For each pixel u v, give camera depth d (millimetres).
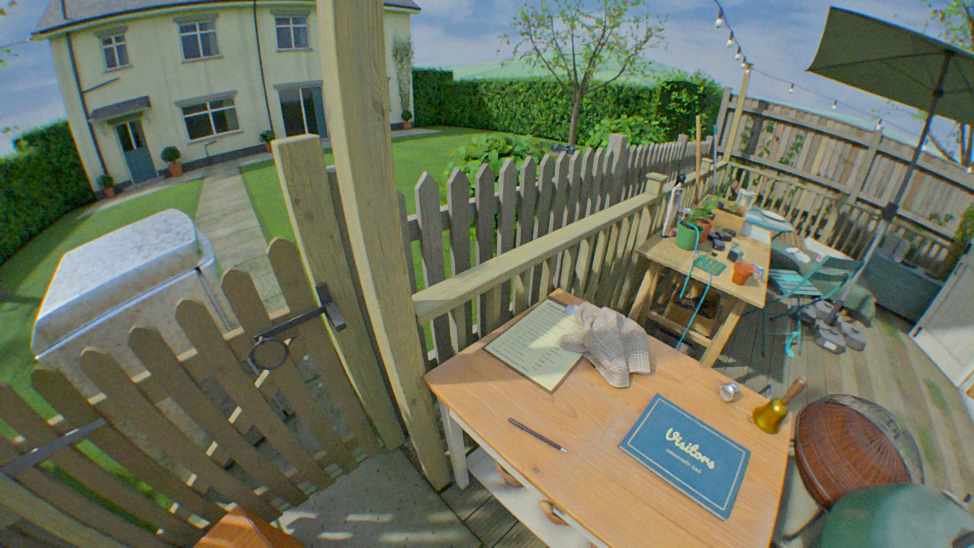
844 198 2492
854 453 853
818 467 879
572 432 600
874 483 716
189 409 531
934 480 781
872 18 745
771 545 812
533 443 578
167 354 467
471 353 782
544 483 507
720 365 1677
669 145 2346
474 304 2075
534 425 613
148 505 471
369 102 377
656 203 1537
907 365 1532
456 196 977
